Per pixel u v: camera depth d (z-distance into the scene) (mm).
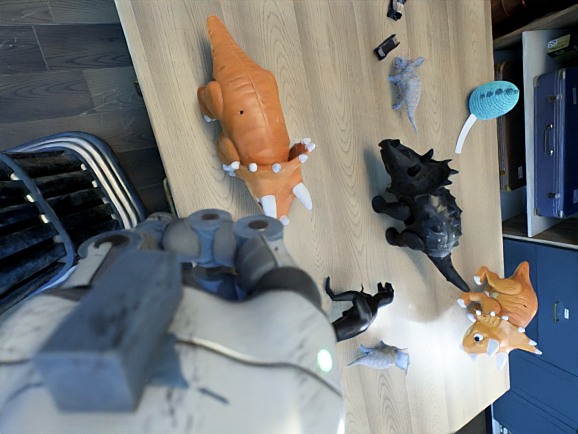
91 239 133
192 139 457
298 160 349
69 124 1061
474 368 840
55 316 78
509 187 1793
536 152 1591
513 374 2001
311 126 540
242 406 63
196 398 57
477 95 669
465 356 816
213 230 124
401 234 594
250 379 67
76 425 51
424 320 728
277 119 374
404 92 568
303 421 65
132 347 50
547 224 1754
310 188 553
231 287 137
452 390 809
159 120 435
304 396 67
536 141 1579
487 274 771
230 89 354
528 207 1671
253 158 381
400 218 563
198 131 460
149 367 58
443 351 773
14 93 990
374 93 589
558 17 1343
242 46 473
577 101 1485
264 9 480
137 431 51
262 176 368
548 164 1554
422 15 617
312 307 85
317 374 73
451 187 714
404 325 701
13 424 51
